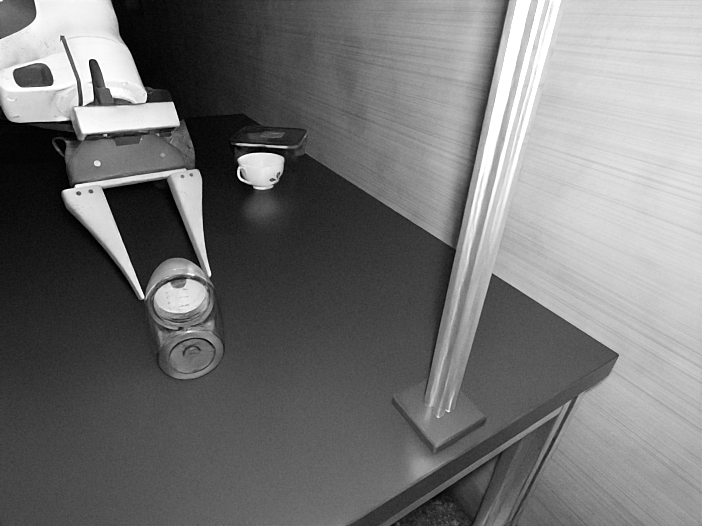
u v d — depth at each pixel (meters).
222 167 0.893
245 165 0.751
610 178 0.519
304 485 0.304
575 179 0.558
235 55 1.567
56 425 0.338
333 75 1.012
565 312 0.623
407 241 0.640
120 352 0.411
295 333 0.447
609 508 0.643
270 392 0.377
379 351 0.429
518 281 0.684
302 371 0.400
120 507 0.285
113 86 0.413
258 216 0.692
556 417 0.472
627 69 0.474
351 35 0.909
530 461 0.525
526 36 0.197
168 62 2.660
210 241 0.611
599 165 0.527
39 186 0.758
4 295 0.480
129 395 0.366
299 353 0.421
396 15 0.773
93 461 0.313
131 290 0.499
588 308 0.589
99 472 0.306
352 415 0.359
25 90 0.370
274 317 0.468
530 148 0.604
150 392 0.370
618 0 0.464
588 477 0.662
